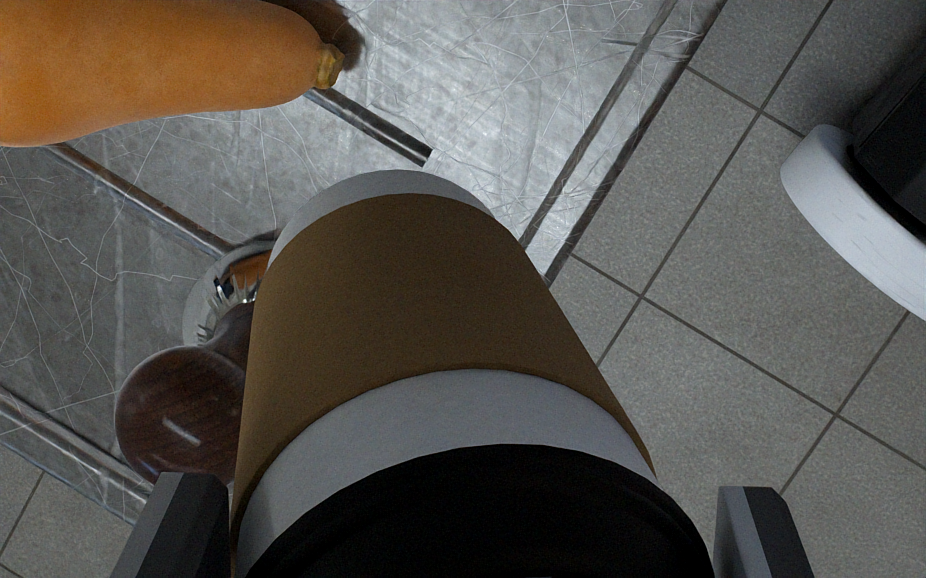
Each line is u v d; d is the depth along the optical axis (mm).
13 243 543
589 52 492
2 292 548
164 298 537
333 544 194
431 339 223
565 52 493
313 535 195
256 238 526
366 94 508
